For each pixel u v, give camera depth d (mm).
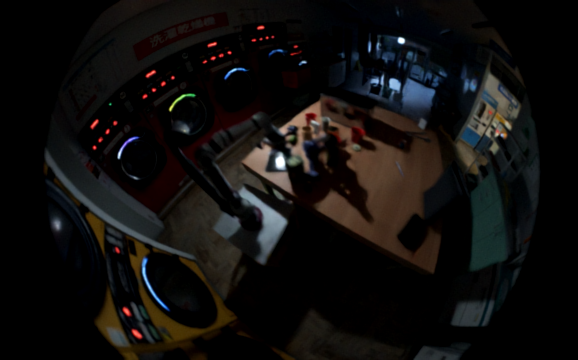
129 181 1038
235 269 1218
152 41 647
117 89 595
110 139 720
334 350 597
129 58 533
